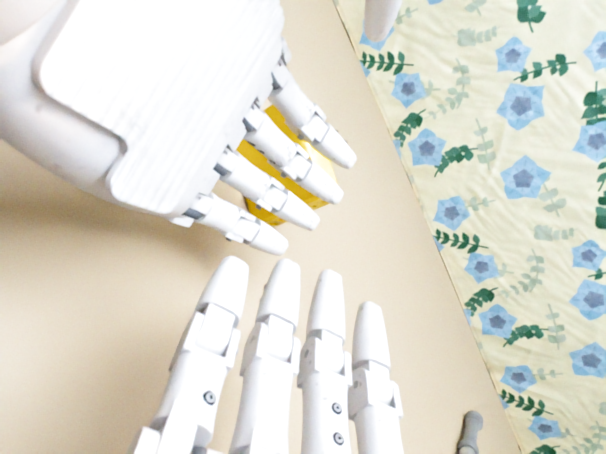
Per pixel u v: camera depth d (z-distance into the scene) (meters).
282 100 0.158
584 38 0.577
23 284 0.134
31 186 0.148
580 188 0.631
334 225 0.376
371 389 0.123
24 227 0.141
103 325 0.154
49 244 0.146
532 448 0.791
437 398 0.462
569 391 0.727
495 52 0.633
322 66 0.517
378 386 0.126
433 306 0.585
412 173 0.740
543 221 0.670
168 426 0.079
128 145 0.087
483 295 0.747
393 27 0.687
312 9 0.572
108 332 0.154
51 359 0.134
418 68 0.684
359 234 0.424
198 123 0.105
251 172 0.163
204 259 0.214
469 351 0.692
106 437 0.140
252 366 0.107
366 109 0.643
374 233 0.467
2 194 0.138
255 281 0.245
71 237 0.155
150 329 0.171
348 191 0.440
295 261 0.293
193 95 0.097
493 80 0.643
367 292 0.390
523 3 0.596
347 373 0.122
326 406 0.107
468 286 0.754
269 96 0.155
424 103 0.699
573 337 0.695
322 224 0.354
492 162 0.678
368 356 0.134
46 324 0.136
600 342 0.680
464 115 0.672
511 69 0.629
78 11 0.062
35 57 0.062
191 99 0.097
